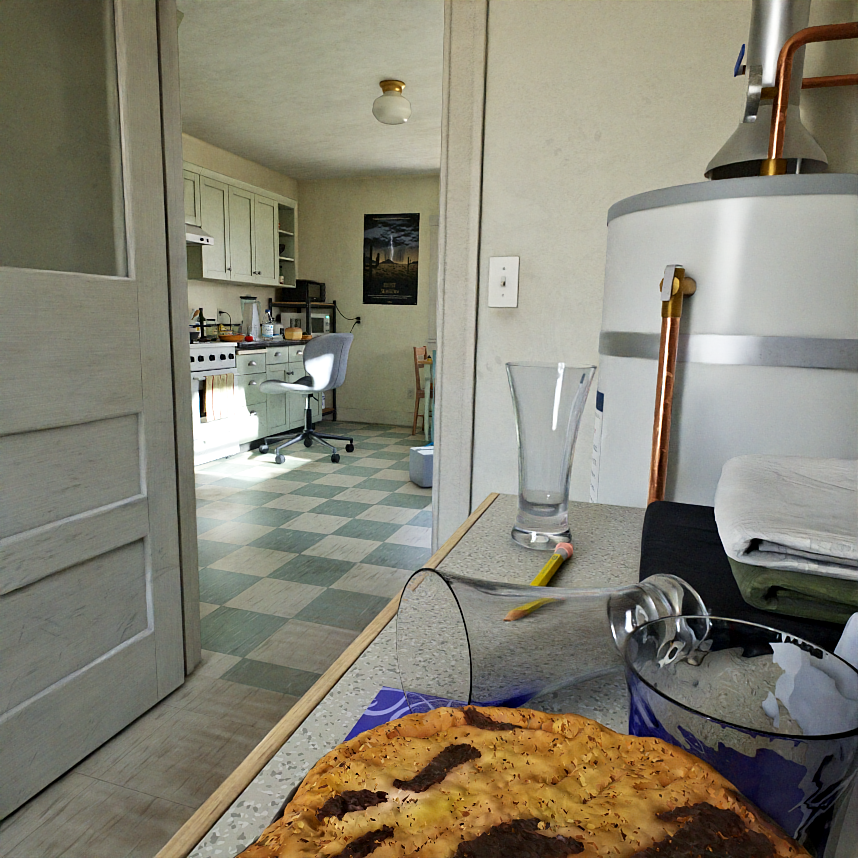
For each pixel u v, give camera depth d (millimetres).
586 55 1363
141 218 1664
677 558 558
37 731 1486
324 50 3510
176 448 1903
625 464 977
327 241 6861
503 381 1523
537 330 1480
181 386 1898
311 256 6945
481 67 1415
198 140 5346
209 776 1581
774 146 898
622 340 969
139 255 1667
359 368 6963
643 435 941
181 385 1897
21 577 1418
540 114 1409
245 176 6009
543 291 1463
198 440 4644
